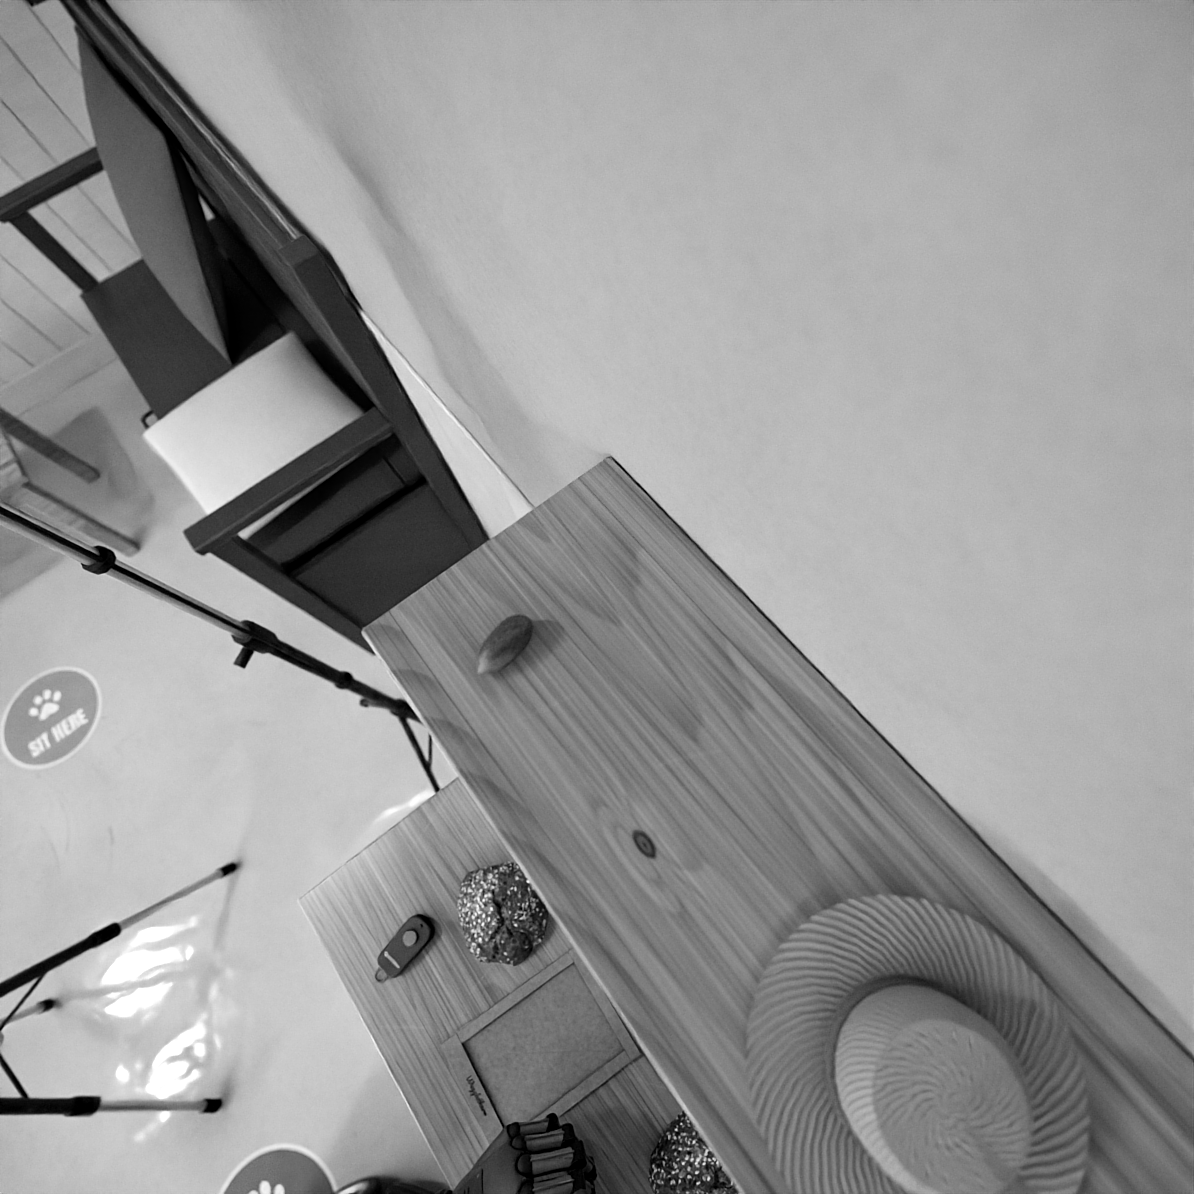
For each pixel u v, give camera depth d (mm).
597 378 345
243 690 1682
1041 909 300
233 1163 1319
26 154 1642
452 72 263
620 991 302
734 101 157
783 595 325
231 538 1076
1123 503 140
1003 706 227
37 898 1538
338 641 1709
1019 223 121
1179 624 148
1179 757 174
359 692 1129
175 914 1500
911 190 134
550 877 322
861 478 211
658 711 347
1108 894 250
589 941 311
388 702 1226
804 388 205
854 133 137
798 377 204
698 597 368
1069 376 132
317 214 725
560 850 326
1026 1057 278
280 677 1686
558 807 334
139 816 1587
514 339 421
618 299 270
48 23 1502
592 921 314
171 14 682
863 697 324
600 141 211
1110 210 108
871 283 158
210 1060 1388
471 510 1528
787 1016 291
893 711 305
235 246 1591
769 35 138
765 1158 276
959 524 186
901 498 200
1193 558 135
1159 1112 271
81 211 1794
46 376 2044
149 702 1692
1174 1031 277
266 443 1228
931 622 231
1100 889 252
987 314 138
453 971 726
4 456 1507
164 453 1287
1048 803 244
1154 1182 263
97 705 1700
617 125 199
